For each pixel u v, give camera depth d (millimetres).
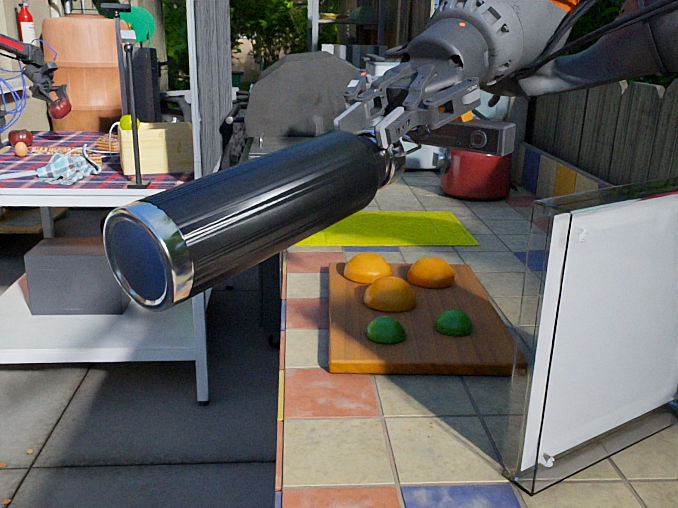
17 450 2086
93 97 4492
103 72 4476
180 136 2291
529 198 1595
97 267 2441
